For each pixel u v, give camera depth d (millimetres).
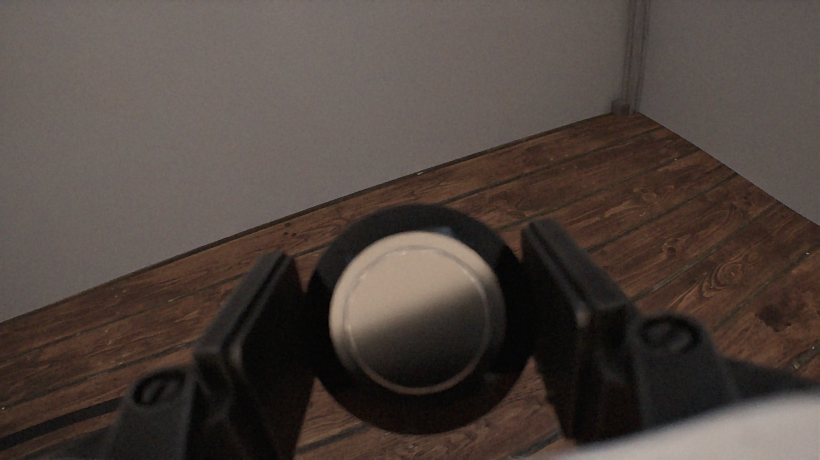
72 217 507
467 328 72
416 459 349
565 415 68
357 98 591
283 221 646
